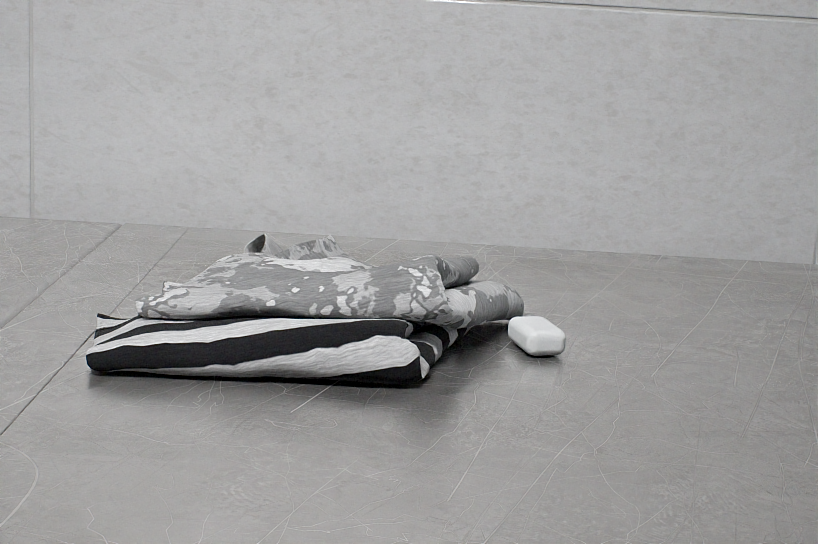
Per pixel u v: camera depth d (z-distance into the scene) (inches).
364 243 35.88
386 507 18.56
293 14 37.68
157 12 37.72
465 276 27.13
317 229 39.13
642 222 38.93
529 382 24.60
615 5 37.50
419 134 38.42
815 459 21.47
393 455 20.54
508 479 19.85
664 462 20.93
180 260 32.63
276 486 19.07
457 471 20.05
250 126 38.44
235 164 38.71
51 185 38.94
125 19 37.78
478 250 35.85
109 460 19.66
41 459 19.54
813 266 36.38
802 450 21.85
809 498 19.81
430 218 39.00
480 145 38.47
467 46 37.81
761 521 18.86
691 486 20.01
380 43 37.83
